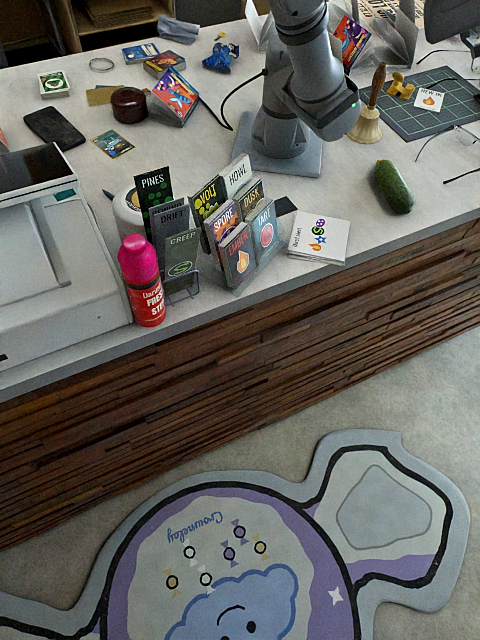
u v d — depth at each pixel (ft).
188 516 4.741
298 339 3.635
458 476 5.085
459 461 5.176
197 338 2.859
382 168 3.110
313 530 4.705
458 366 5.829
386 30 4.282
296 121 3.112
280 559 4.553
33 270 2.179
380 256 3.164
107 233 2.893
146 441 3.869
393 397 5.572
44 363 2.393
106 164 3.243
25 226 2.134
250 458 5.124
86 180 3.148
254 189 2.580
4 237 2.113
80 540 4.629
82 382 2.699
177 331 2.627
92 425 3.134
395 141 3.481
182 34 4.160
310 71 2.439
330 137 2.763
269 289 2.723
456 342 6.020
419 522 4.777
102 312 2.345
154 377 3.048
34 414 2.701
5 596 4.317
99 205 3.023
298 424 5.353
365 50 3.856
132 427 3.449
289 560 4.551
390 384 5.665
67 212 2.535
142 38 8.829
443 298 4.404
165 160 3.284
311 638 4.212
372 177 3.253
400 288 3.712
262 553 4.577
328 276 3.055
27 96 3.650
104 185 3.127
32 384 2.396
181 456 4.635
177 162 3.277
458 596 4.464
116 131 3.446
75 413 2.979
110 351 2.481
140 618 4.256
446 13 2.427
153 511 4.757
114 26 8.009
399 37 3.863
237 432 4.740
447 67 4.053
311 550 4.605
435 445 5.267
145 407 3.303
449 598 4.453
